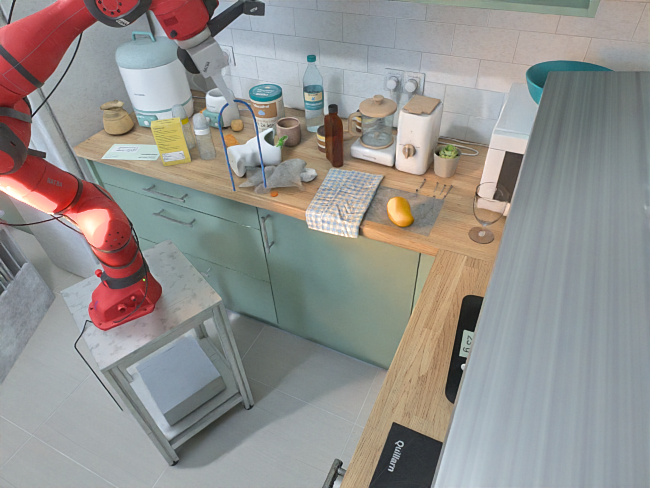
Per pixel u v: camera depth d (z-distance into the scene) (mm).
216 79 905
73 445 1789
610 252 186
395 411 899
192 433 1684
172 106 1770
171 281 1462
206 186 1524
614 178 223
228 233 1715
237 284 1934
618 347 151
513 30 1363
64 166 1753
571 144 264
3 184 973
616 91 293
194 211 1721
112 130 1762
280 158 1546
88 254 2190
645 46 1247
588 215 209
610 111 276
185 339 1846
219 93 1801
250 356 2064
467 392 160
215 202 1625
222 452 1746
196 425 1688
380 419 888
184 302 1393
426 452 831
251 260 1766
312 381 1958
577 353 155
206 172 1571
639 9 1201
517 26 1351
